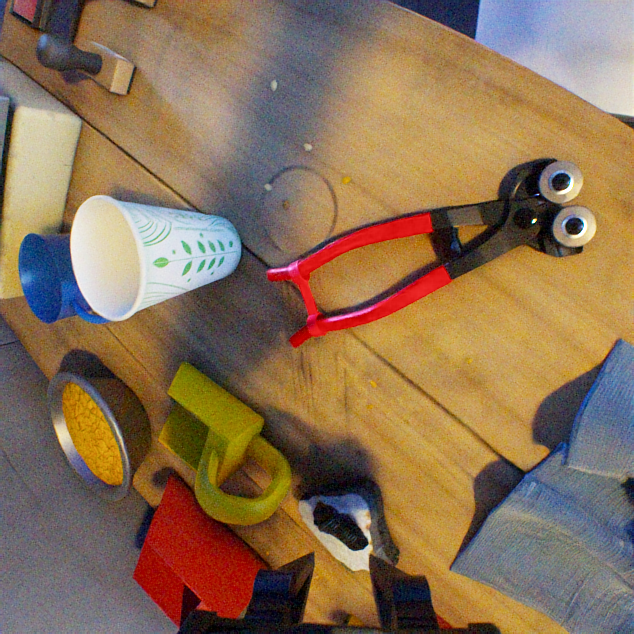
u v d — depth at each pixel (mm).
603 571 214
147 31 304
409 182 230
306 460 327
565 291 201
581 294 197
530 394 223
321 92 244
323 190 260
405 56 213
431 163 221
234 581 349
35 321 533
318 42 236
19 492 430
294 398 317
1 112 293
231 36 266
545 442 224
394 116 225
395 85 220
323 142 252
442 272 222
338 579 344
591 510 212
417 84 214
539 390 220
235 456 319
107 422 371
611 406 185
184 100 302
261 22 252
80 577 393
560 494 220
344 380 288
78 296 337
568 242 182
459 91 203
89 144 377
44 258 372
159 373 403
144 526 477
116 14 318
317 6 230
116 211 247
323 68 239
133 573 425
